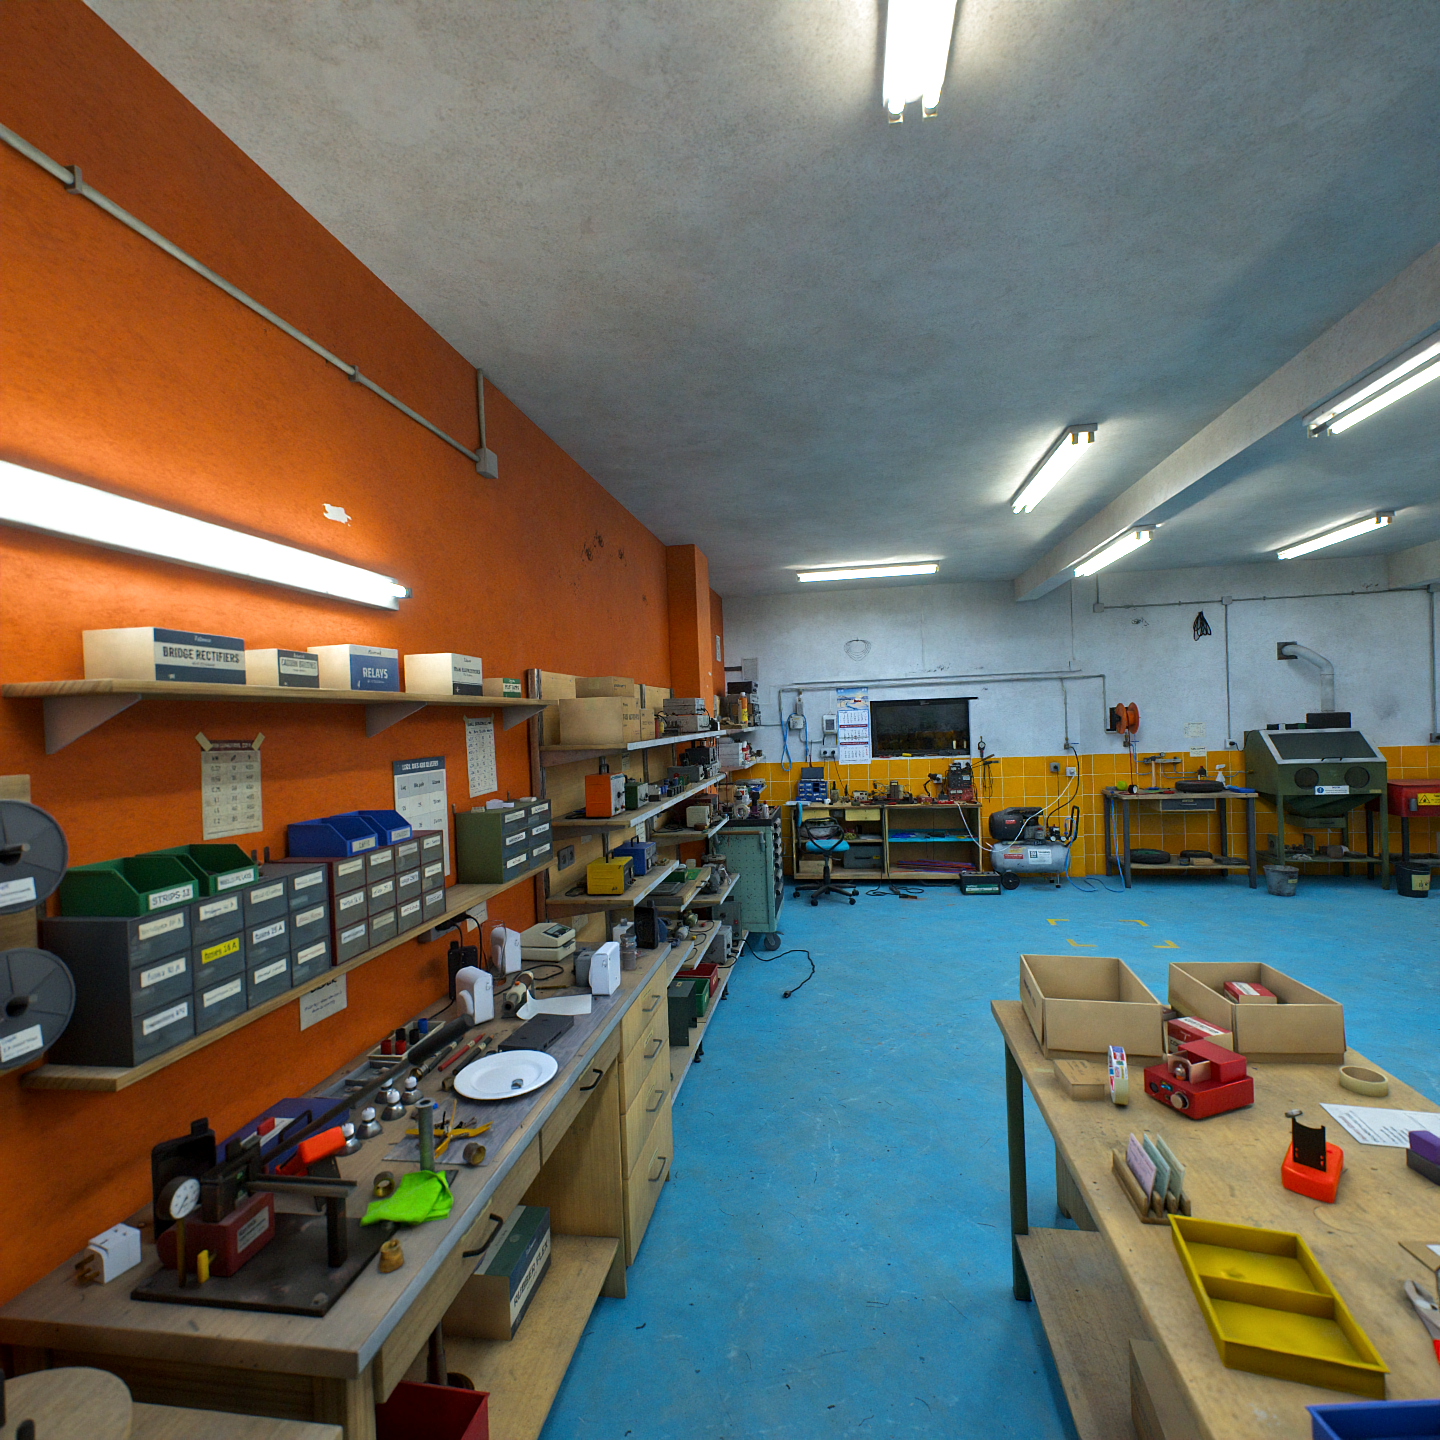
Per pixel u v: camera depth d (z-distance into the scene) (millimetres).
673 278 2173
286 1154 1407
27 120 1214
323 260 1896
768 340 2549
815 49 1450
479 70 1469
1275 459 4044
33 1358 1105
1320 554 6813
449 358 2494
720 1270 2298
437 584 2368
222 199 1590
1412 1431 873
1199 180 1857
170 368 1450
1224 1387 944
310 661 1589
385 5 1334
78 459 1269
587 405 3015
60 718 1191
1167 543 6073
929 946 5353
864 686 7709
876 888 7170
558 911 2997
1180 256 2167
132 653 1213
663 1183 2592
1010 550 6103
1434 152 1802
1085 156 1759
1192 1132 1495
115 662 1217
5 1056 1016
